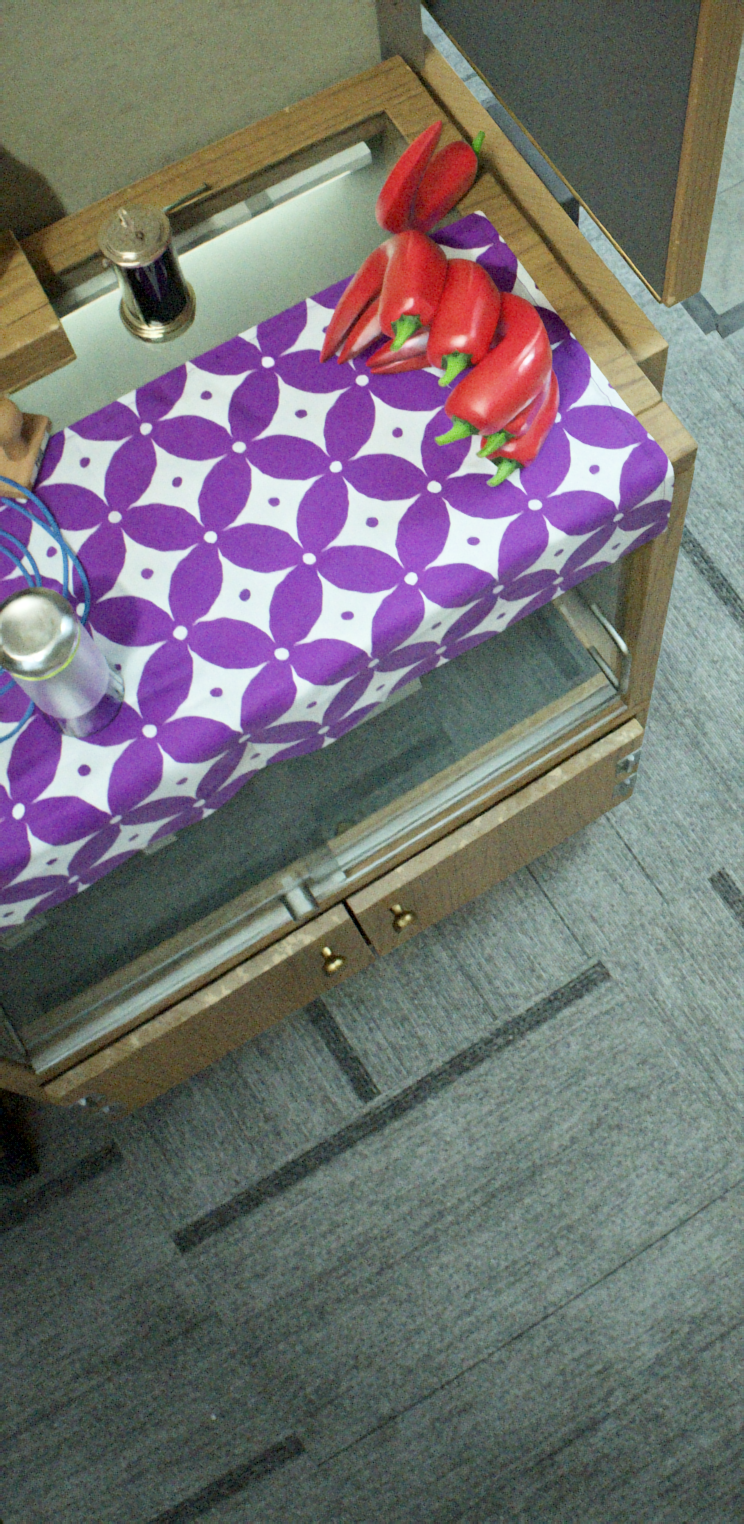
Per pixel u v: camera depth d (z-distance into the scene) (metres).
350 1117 1.774
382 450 1.118
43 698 0.936
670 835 1.975
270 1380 1.625
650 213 1.144
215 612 1.050
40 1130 1.716
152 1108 1.747
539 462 1.128
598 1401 1.660
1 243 1.102
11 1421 1.559
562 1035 1.849
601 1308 1.709
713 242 2.381
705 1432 1.656
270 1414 1.607
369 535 1.088
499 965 1.878
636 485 1.130
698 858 1.966
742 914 1.940
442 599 1.074
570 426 1.144
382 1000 1.841
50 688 0.922
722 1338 1.708
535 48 1.168
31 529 1.060
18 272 1.093
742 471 2.215
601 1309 1.708
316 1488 1.576
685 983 1.894
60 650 0.900
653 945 1.911
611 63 1.070
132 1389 1.597
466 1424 1.631
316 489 1.099
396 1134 1.772
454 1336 1.675
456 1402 1.641
